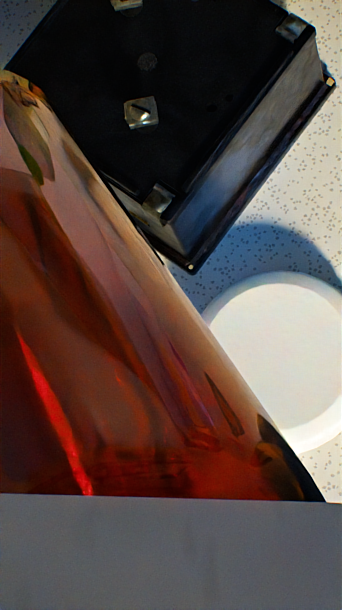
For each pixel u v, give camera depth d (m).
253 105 0.629
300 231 0.668
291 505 0.078
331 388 0.630
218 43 0.640
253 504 0.078
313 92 0.673
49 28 0.654
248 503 0.078
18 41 0.715
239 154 0.644
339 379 0.630
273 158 0.673
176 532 0.074
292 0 0.698
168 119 0.634
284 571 0.069
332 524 0.075
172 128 0.633
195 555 0.071
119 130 0.636
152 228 0.657
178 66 0.640
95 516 0.076
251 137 0.644
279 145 0.674
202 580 0.068
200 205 0.640
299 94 0.661
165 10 0.648
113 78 0.643
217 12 0.644
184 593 0.066
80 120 0.640
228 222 0.669
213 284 0.668
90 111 0.641
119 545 0.072
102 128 0.638
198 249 0.666
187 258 0.664
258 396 0.635
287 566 0.070
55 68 0.649
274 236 0.669
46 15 0.653
